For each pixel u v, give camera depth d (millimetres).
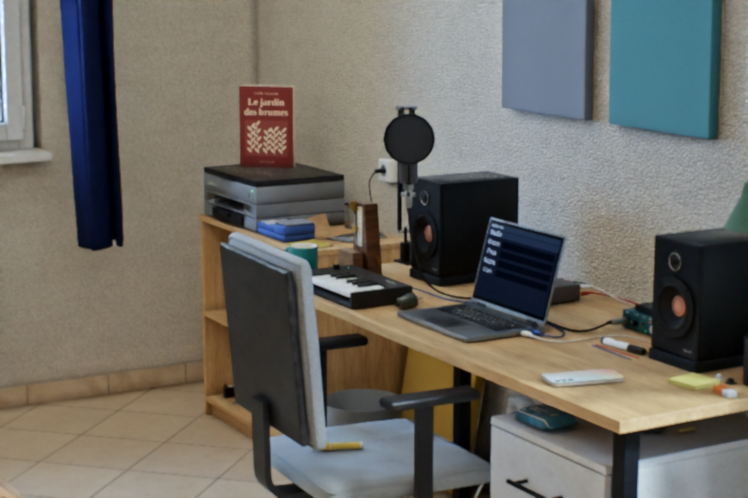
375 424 4051
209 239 5671
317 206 5393
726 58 3884
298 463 3777
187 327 6178
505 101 4657
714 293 3468
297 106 5883
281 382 3604
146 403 5922
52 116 5781
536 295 3885
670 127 4033
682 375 3426
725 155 3918
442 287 4359
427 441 3597
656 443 3455
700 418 3232
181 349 6180
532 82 4531
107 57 5553
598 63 4320
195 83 6035
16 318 5835
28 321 5859
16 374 5868
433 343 3745
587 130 4389
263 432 3695
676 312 3529
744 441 3482
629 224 4268
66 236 5879
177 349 6172
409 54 5166
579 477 3381
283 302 3512
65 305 5920
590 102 4340
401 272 4559
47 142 5787
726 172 3921
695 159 4015
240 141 5591
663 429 3525
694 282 3454
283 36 5931
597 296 4247
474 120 4872
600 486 3320
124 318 6044
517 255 3977
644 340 3763
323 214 5407
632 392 3333
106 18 5516
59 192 5840
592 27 4304
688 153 4036
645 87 4103
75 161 5599
